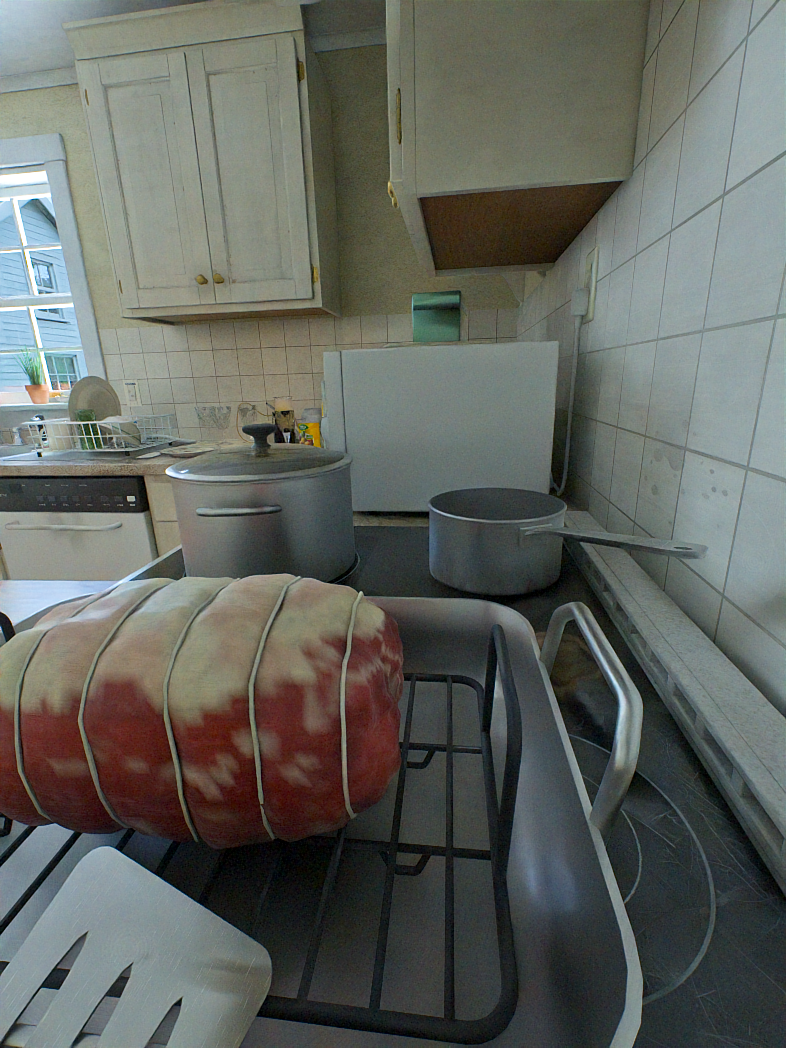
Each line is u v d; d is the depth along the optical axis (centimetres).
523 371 76.5
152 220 163.2
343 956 20.3
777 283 34.0
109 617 22.6
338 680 20.7
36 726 20.0
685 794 27.7
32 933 14.2
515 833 25.3
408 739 29.2
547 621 47.6
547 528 48.4
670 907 21.9
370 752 20.8
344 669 20.9
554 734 23.6
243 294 166.2
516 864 23.8
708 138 43.7
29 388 216.8
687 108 47.8
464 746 28.8
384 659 23.6
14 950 20.9
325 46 168.7
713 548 42.1
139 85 152.4
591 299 80.0
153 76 150.4
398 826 23.5
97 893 14.9
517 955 20.1
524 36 60.4
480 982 19.2
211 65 147.5
